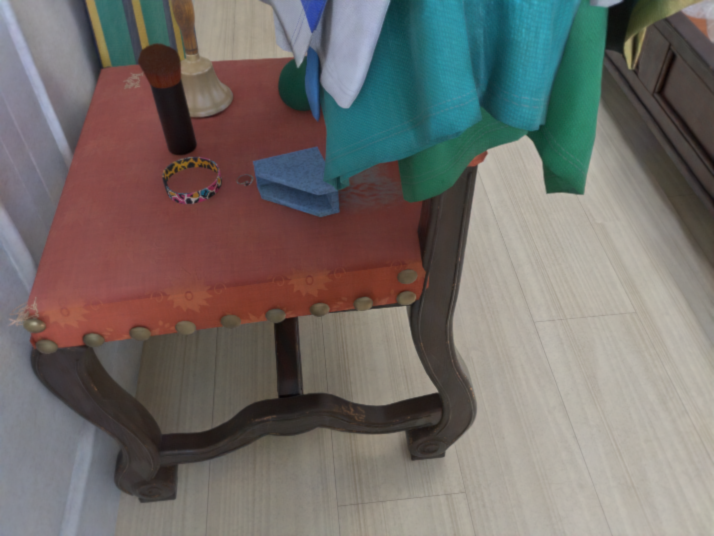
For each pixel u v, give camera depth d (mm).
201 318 707
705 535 938
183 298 683
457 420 945
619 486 991
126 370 1082
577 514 963
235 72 943
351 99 475
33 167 792
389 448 1043
